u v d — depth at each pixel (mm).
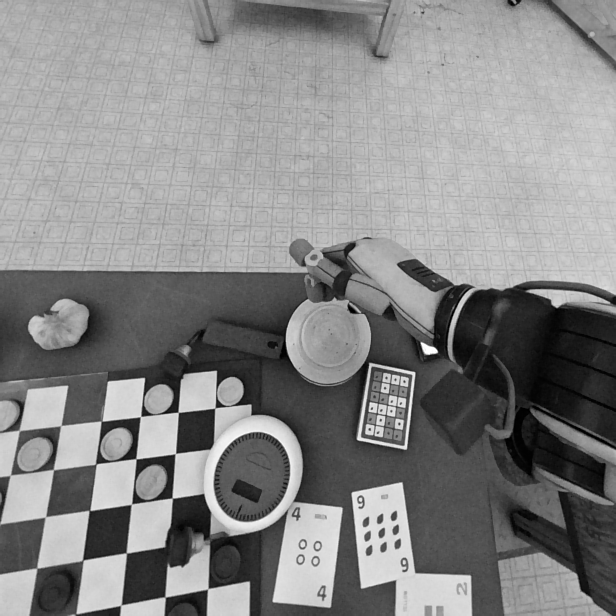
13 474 387
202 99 1411
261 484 387
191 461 411
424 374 480
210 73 1459
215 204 1267
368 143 1440
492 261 1330
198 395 435
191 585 374
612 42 1722
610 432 175
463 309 252
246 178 1318
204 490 385
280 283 497
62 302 426
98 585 365
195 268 1182
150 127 1339
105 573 369
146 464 405
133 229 1200
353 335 391
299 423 441
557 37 1809
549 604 990
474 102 1588
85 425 410
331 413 449
